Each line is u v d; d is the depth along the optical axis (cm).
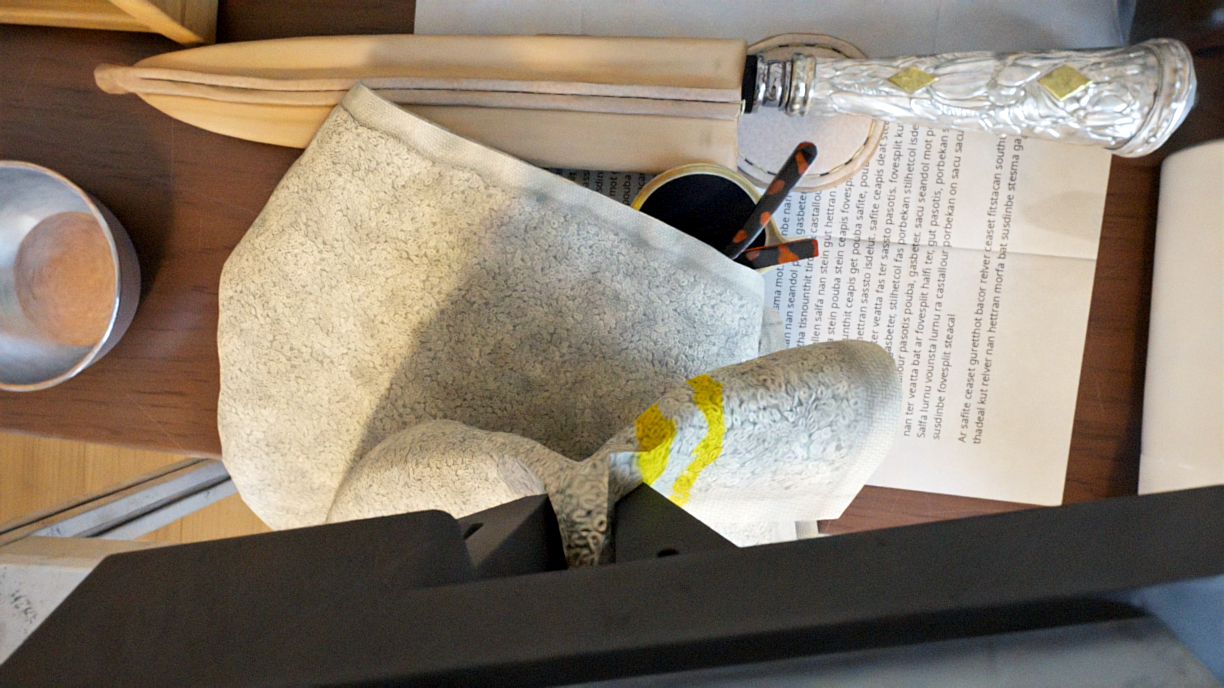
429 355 21.2
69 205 25.2
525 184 19.5
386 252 20.0
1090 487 22.5
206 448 25.4
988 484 22.7
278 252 20.8
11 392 26.1
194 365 25.3
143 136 25.0
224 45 22.8
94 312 25.5
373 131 18.7
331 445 23.0
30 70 25.2
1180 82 18.4
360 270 20.4
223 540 5.6
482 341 21.0
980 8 21.9
